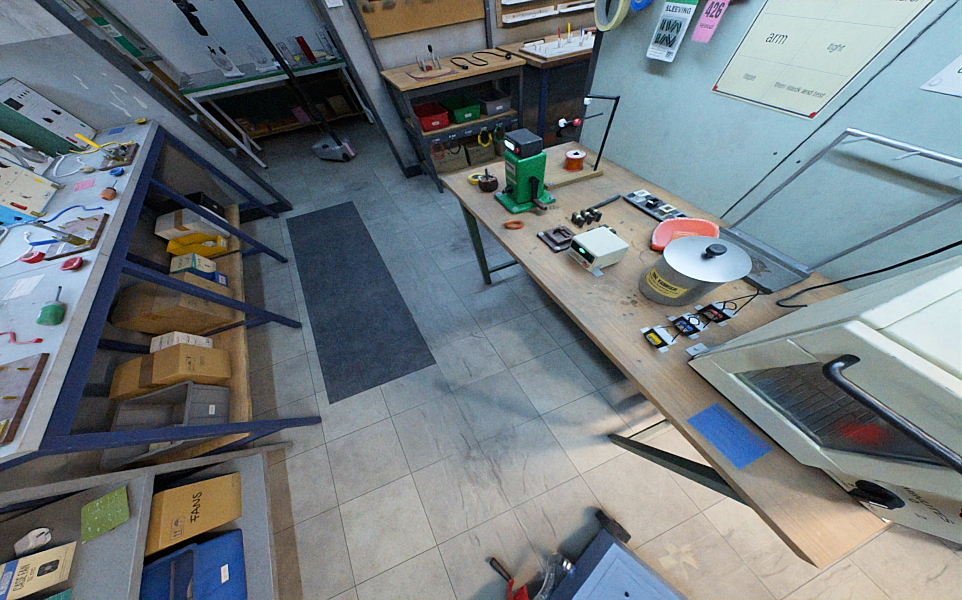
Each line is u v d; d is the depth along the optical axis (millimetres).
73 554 638
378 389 1315
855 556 878
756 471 387
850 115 426
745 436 412
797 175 497
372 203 2222
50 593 601
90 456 937
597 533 956
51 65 1216
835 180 479
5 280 769
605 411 1184
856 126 427
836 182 480
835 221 510
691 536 934
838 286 550
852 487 346
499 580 906
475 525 993
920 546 880
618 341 516
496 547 954
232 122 2636
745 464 392
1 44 1127
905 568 855
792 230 575
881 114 401
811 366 425
